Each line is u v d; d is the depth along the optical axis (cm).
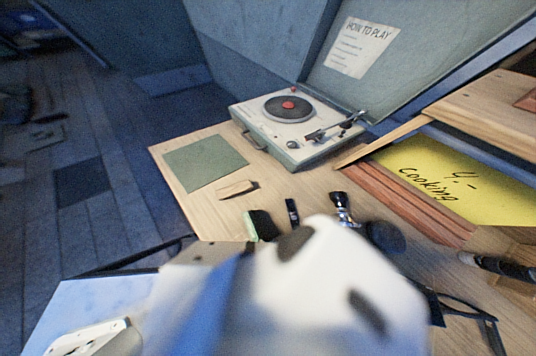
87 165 115.7
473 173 22.0
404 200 27.5
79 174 110.8
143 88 153.0
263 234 26.8
